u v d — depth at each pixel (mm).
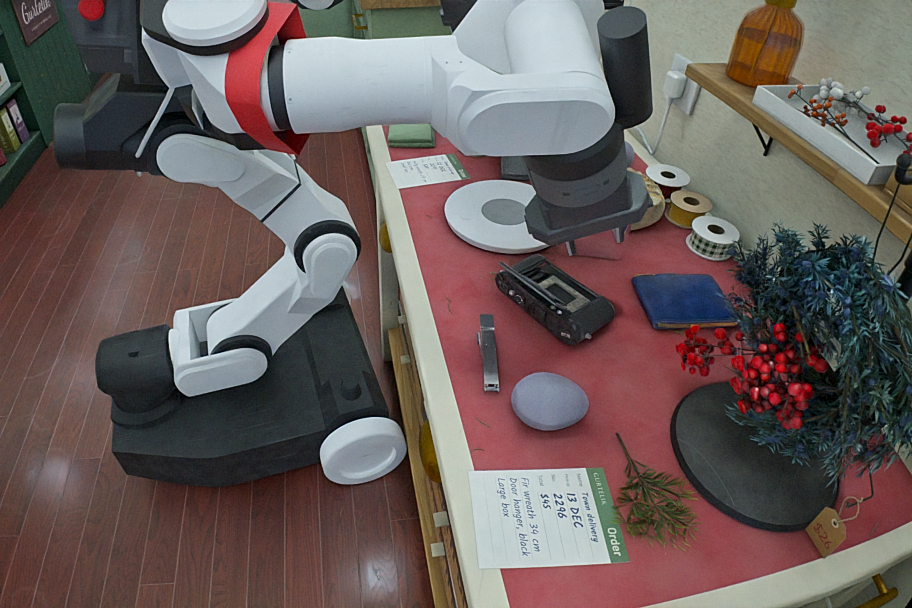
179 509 1254
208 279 1904
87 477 1319
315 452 1270
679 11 906
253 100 394
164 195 2350
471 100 373
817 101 571
